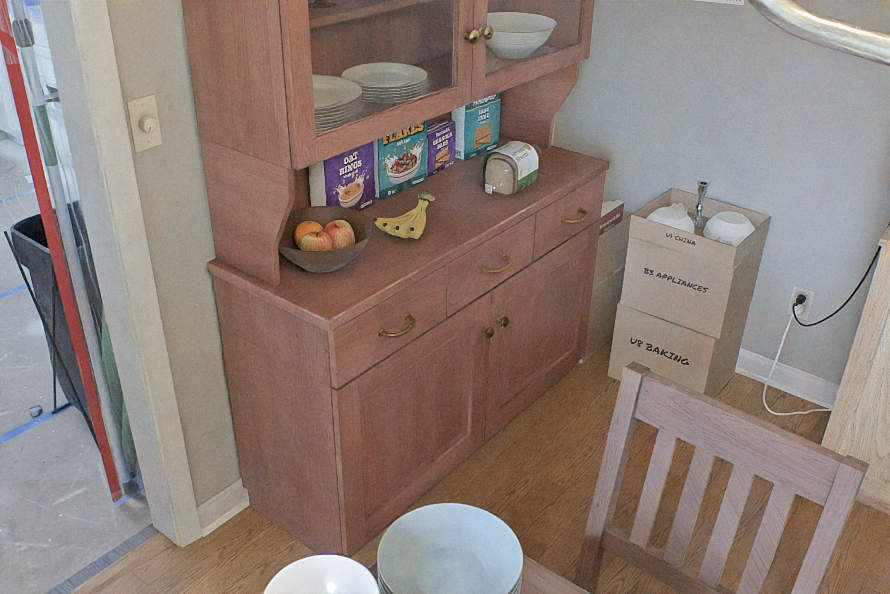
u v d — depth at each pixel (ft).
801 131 8.659
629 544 5.105
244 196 6.219
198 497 7.715
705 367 9.183
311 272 6.612
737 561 7.637
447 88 6.721
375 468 7.163
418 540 4.291
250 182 6.103
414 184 8.093
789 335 9.646
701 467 4.682
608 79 9.843
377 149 7.567
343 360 6.308
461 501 8.284
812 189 8.822
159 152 6.172
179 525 7.587
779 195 9.078
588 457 8.857
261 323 6.661
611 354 9.950
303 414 6.797
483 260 7.415
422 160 8.055
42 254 7.852
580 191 8.448
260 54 5.482
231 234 6.527
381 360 6.735
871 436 7.835
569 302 9.122
